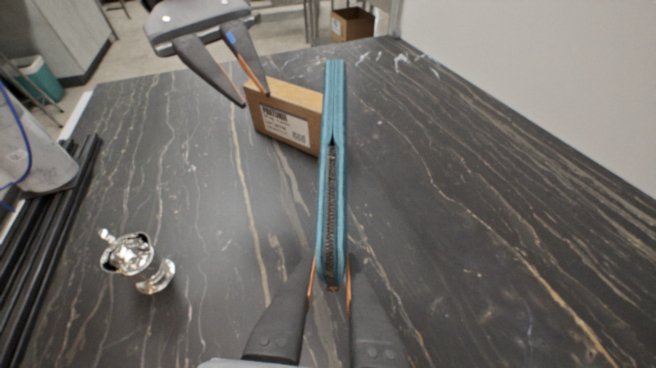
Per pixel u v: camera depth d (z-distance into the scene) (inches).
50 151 20.52
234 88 9.25
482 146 25.36
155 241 19.42
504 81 29.57
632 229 18.74
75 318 15.94
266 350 4.48
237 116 30.38
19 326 14.88
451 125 27.81
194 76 37.84
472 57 32.71
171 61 111.44
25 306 15.50
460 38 33.66
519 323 14.94
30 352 14.79
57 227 19.24
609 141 22.16
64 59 91.77
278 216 20.57
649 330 14.49
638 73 19.52
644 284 16.15
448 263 17.49
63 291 17.10
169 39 9.58
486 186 21.92
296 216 20.51
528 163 23.58
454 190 21.75
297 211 20.84
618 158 21.90
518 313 15.29
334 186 6.99
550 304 15.56
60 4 92.11
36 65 83.65
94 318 15.90
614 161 22.20
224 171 24.23
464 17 32.30
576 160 23.63
